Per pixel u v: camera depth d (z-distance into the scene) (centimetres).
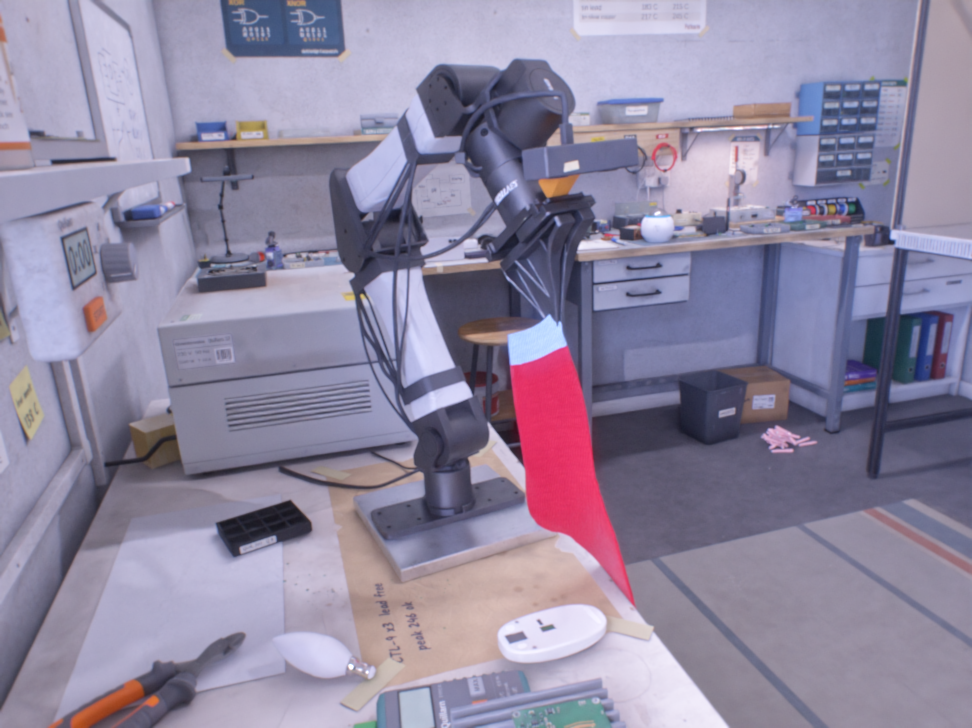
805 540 230.1
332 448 116.9
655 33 297.6
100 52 149.7
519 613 77.2
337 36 264.9
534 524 91.3
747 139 322.8
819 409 330.3
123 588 84.9
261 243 278.0
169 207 181.7
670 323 338.8
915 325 328.9
